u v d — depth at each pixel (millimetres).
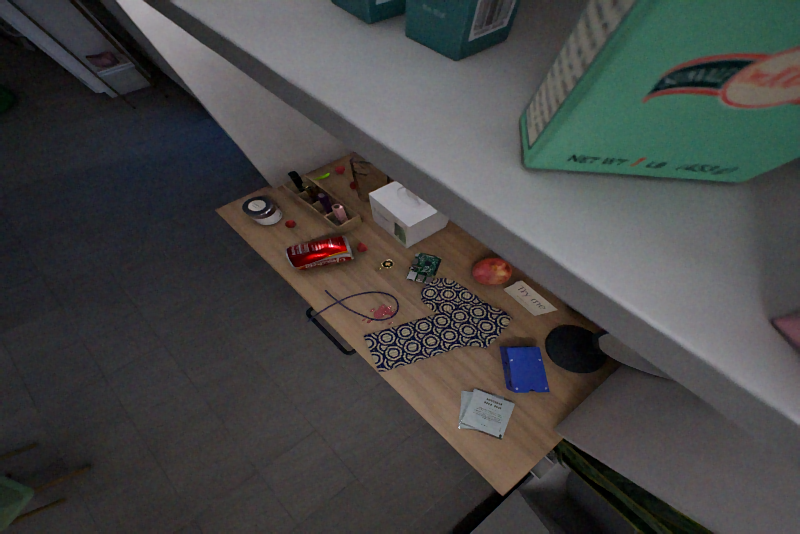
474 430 392
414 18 123
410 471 1005
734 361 72
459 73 122
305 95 119
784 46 52
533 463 376
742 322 76
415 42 132
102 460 1007
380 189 437
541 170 99
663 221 90
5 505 781
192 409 1081
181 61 308
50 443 1027
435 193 105
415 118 110
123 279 1305
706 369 75
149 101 1841
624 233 88
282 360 1161
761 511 187
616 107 69
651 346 84
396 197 431
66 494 965
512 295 474
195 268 1334
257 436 1045
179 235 1410
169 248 1378
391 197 431
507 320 443
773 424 73
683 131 73
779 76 57
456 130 107
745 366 71
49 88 1883
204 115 1790
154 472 994
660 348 81
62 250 1365
